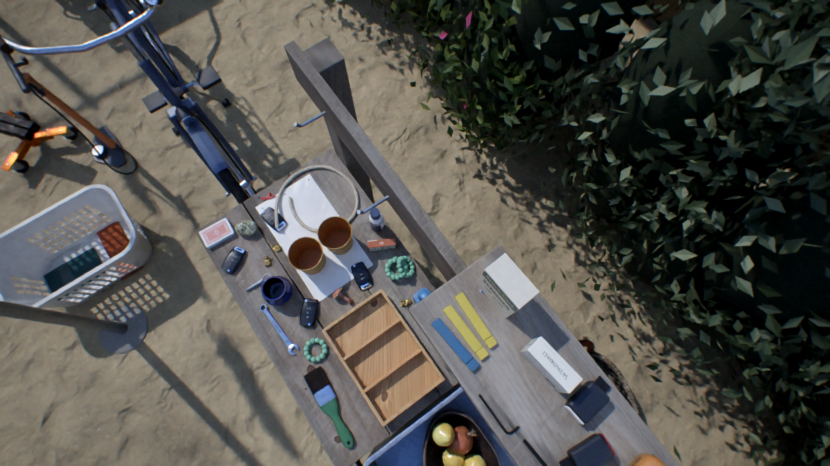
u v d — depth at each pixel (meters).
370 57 2.601
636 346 2.116
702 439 1.999
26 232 2.050
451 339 0.786
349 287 1.340
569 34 1.441
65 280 2.191
